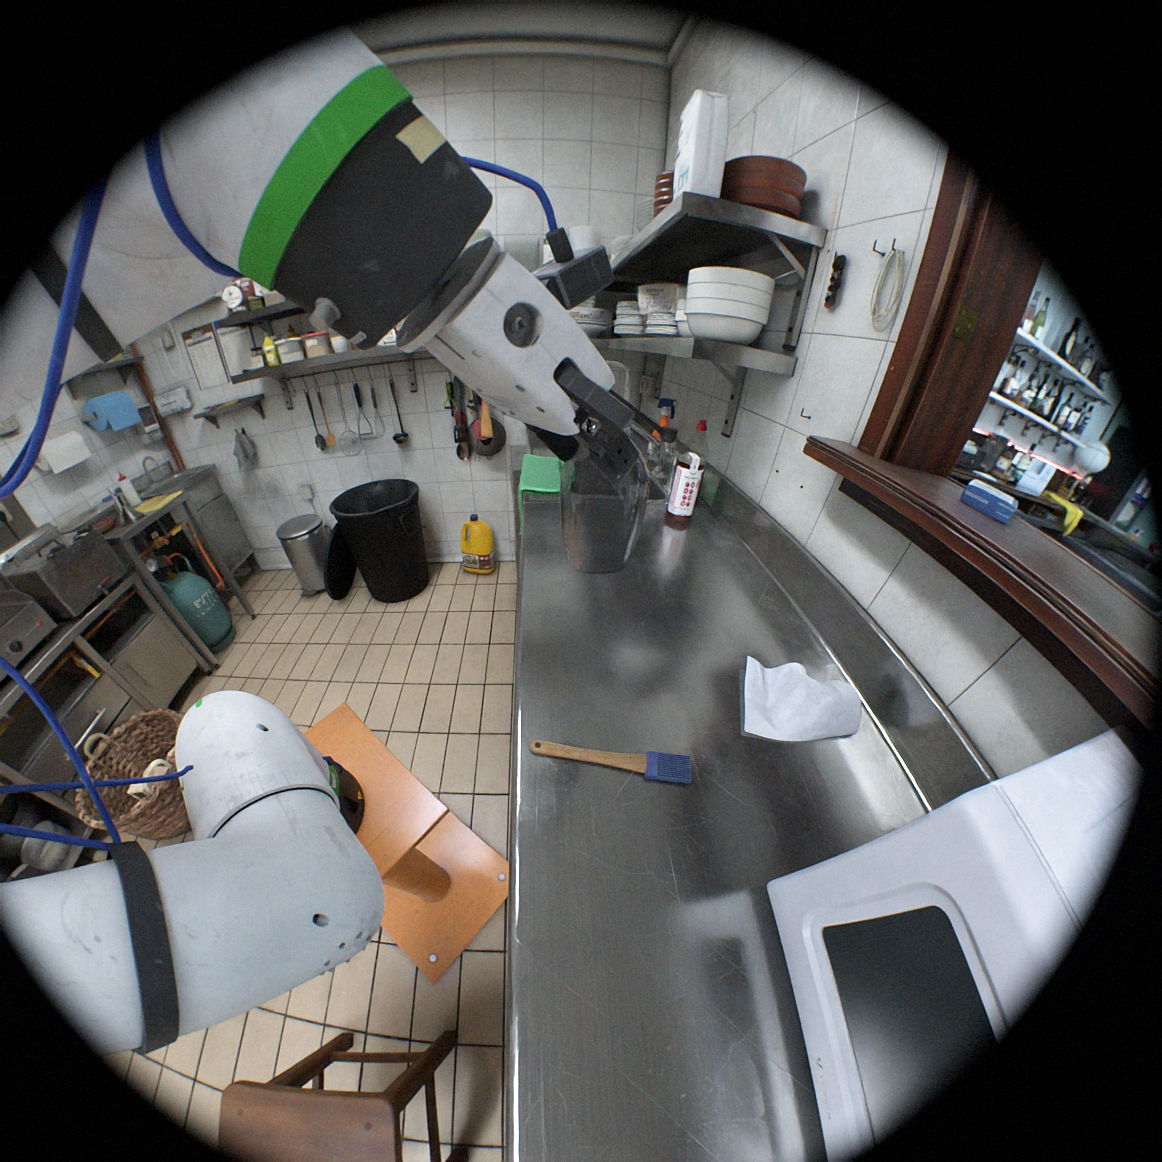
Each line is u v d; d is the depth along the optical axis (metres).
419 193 0.083
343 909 0.200
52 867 0.616
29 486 0.835
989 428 1.518
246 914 0.146
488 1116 0.492
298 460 1.778
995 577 0.225
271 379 1.455
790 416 0.632
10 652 0.603
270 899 0.164
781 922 0.251
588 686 0.512
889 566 0.437
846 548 0.526
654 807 0.377
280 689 1.480
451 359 0.167
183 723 0.270
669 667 0.539
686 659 0.551
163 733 1.047
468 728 1.382
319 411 1.608
